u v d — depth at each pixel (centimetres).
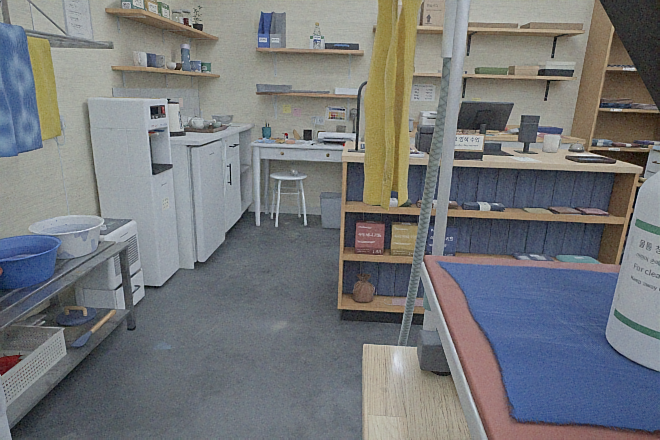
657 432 26.7
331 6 387.8
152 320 234.6
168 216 276.9
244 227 394.2
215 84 413.0
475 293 44.2
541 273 49.8
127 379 187.3
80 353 183.8
